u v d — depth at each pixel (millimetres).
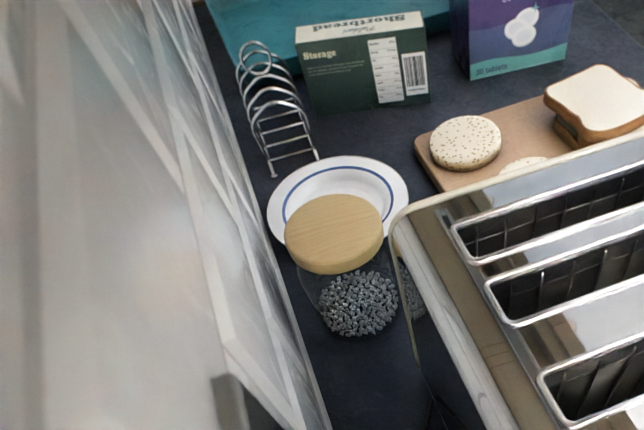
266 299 391
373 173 588
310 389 439
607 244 288
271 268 504
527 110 624
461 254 289
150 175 205
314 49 594
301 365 447
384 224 549
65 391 98
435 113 659
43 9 165
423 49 610
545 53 684
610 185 319
